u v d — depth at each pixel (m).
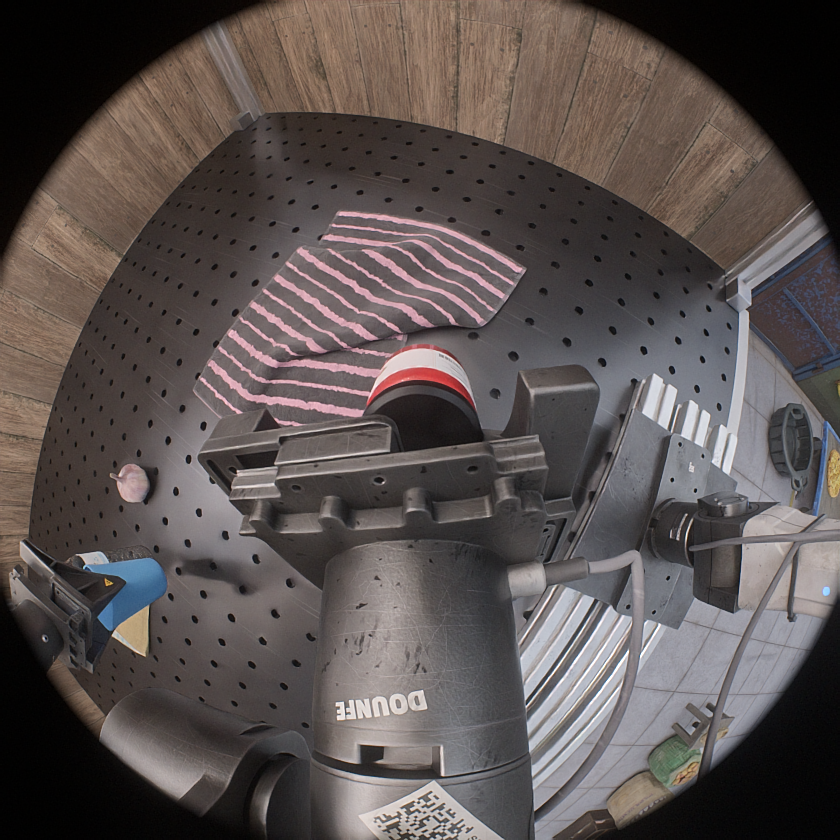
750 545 0.126
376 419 0.077
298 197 0.420
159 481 0.361
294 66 0.342
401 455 0.068
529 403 0.080
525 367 0.359
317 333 0.363
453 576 0.071
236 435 0.082
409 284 0.377
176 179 0.448
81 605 0.138
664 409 0.303
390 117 0.445
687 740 0.753
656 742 0.918
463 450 0.066
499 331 0.367
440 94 0.360
